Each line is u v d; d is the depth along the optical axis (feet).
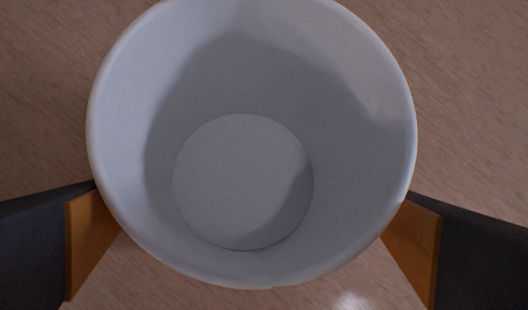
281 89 0.442
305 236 0.402
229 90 0.451
